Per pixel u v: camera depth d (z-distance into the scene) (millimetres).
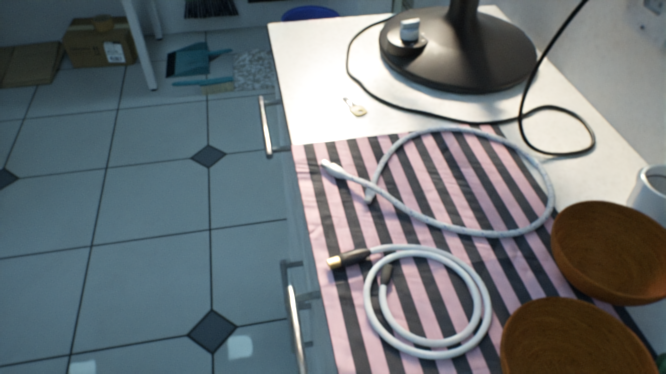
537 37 832
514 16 894
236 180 1890
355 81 760
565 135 670
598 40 690
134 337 1426
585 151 640
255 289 1544
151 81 2269
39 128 2106
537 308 428
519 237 540
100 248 1653
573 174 615
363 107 708
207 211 1775
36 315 1473
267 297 1524
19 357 1380
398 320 467
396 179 604
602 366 417
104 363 1370
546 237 541
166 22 2656
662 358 427
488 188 594
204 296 1525
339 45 837
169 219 1747
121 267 1599
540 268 511
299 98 726
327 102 720
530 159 626
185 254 1639
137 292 1533
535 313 430
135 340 1419
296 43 841
